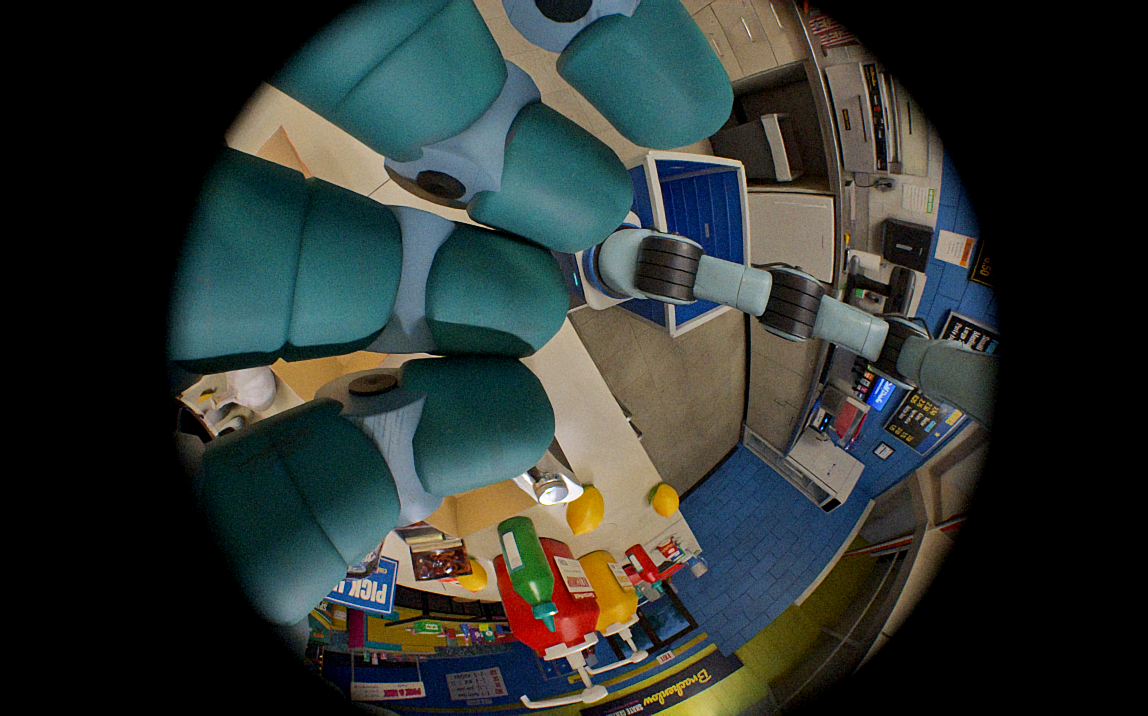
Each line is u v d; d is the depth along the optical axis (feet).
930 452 2.289
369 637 2.543
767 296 1.064
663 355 5.799
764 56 1.402
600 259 1.766
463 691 6.465
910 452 3.068
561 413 0.907
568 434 0.967
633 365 5.505
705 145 3.921
